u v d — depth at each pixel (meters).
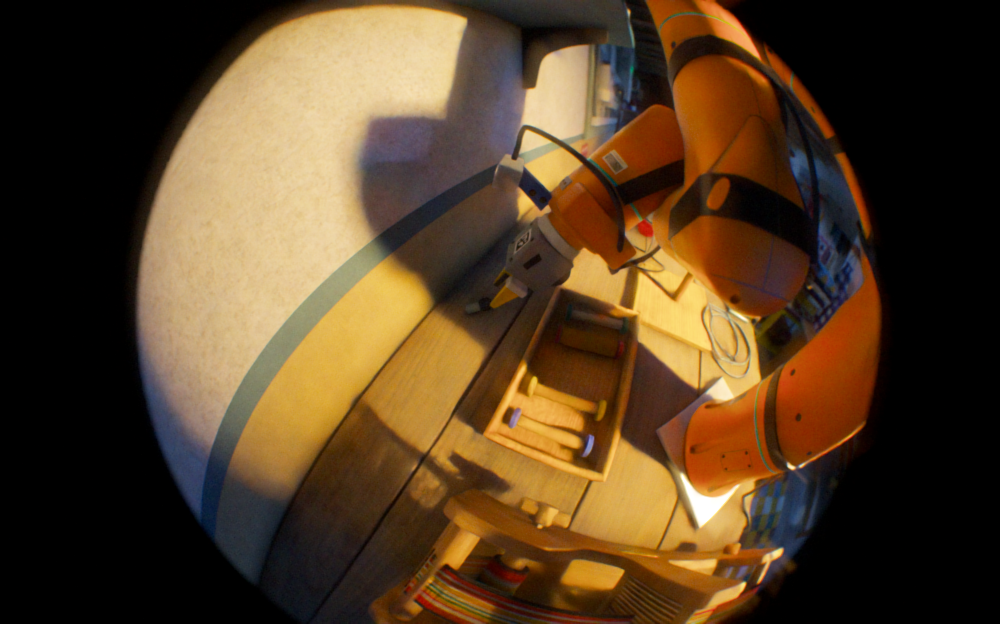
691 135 0.086
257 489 0.106
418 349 0.343
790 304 0.684
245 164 0.065
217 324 0.084
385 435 0.257
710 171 0.085
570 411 0.271
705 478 0.167
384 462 0.233
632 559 0.100
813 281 0.473
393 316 0.321
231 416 0.096
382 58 0.108
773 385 0.114
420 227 0.303
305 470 0.201
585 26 0.156
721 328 0.345
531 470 0.234
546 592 0.120
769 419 0.101
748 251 0.074
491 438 0.232
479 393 0.299
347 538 0.151
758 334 0.988
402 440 0.255
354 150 0.161
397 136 0.196
